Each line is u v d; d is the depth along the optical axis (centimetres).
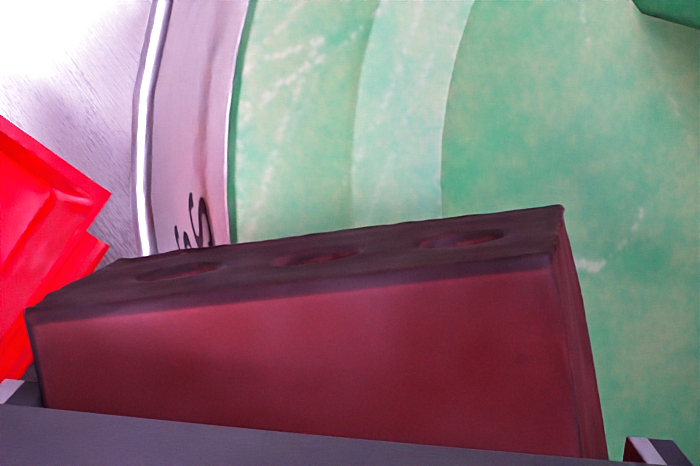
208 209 43.4
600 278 36.6
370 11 34.5
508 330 23.5
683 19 35.1
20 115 55.9
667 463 24.9
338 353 23.9
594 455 26.1
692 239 37.2
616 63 36.4
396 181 35.0
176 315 24.3
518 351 23.6
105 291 25.5
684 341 37.4
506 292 23.5
